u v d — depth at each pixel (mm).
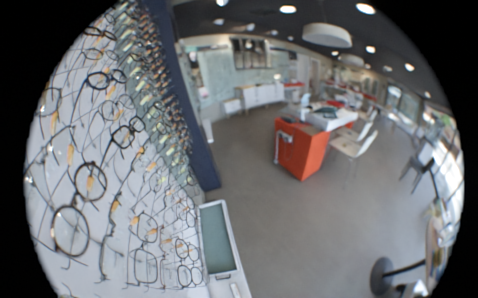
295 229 1117
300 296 681
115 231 178
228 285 507
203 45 1678
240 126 2780
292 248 998
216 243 674
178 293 283
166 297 221
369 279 537
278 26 1264
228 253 627
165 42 391
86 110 101
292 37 1899
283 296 714
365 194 1179
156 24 225
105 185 98
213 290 489
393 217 828
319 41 713
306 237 1041
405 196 903
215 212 819
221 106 3015
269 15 805
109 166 205
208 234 717
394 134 2212
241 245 1092
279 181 1548
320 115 1126
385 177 1254
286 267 891
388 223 818
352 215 1060
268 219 1237
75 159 91
